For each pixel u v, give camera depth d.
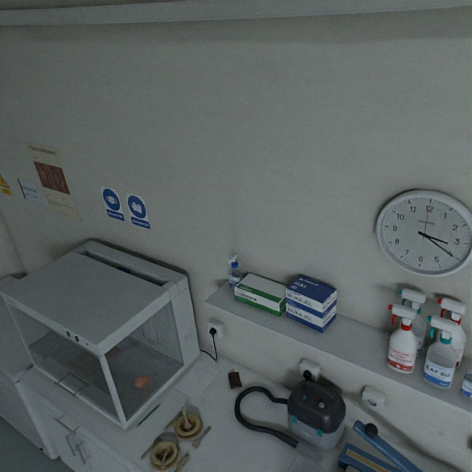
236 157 1.691
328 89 1.347
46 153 2.514
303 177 1.551
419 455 1.846
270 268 1.872
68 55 1.997
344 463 1.783
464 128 1.178
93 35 1.842
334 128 1.395
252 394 2.180
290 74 1.398
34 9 1.925
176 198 2.025
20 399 2.636
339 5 1.180
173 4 1.488
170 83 1.715
